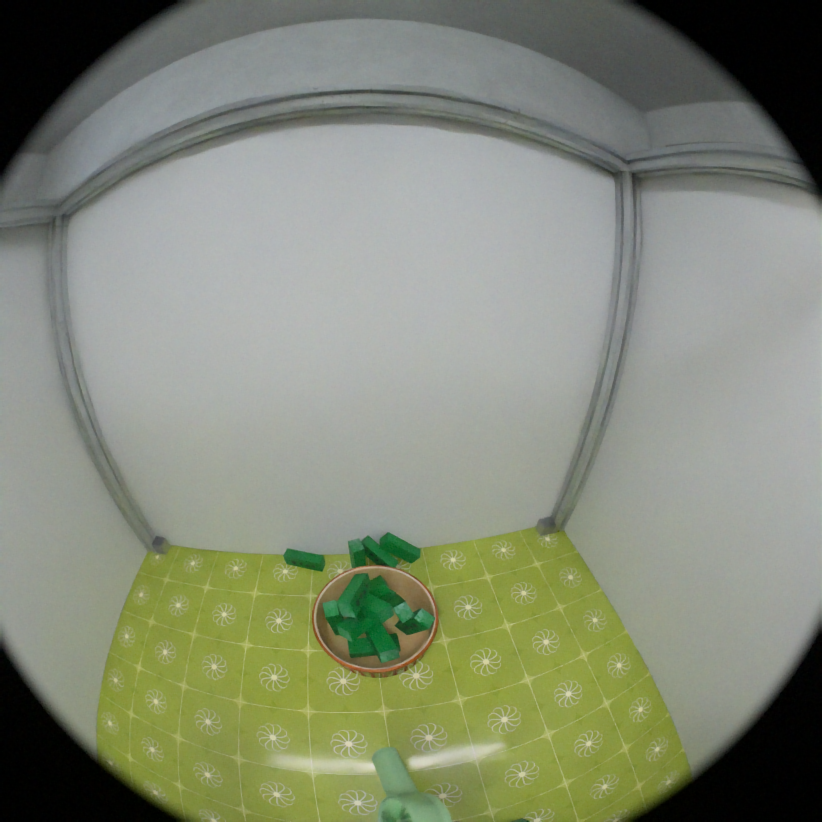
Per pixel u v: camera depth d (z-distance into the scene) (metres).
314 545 0.628
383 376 0.469
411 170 0.329
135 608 0.375
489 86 0.494
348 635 0.399
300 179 0.312
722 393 0.259
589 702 0.270
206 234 0.319
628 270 0.395
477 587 0.569
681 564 0.307
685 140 0.378
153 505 0.519
